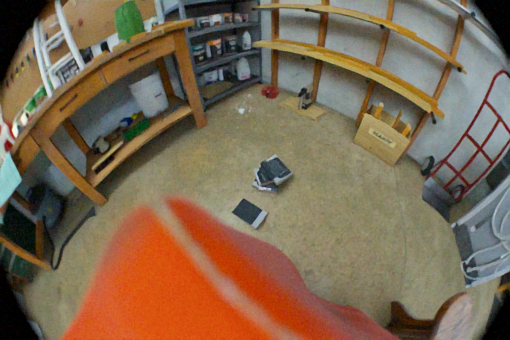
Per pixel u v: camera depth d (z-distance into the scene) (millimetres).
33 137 286
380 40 772
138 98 1055
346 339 106
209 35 1424
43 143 370
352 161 1138
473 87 358
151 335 82
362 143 1199
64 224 794
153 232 144
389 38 707
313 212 919
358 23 791
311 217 902
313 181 1045
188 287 113
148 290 105
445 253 615
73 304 411
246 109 1558
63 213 860
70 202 942
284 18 1157
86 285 551
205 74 1593
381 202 925
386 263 692
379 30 718
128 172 1139
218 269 136
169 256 130
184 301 103
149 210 164
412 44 600
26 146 247
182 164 1162
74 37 392
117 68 597
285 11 1089
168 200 190
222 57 1359
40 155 579
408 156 1170
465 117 537
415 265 640
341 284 668
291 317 115
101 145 952
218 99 1718
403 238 760
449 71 453
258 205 958
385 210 889
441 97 654
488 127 358
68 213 868
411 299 520
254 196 994
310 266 742
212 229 188
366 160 1142
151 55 716
